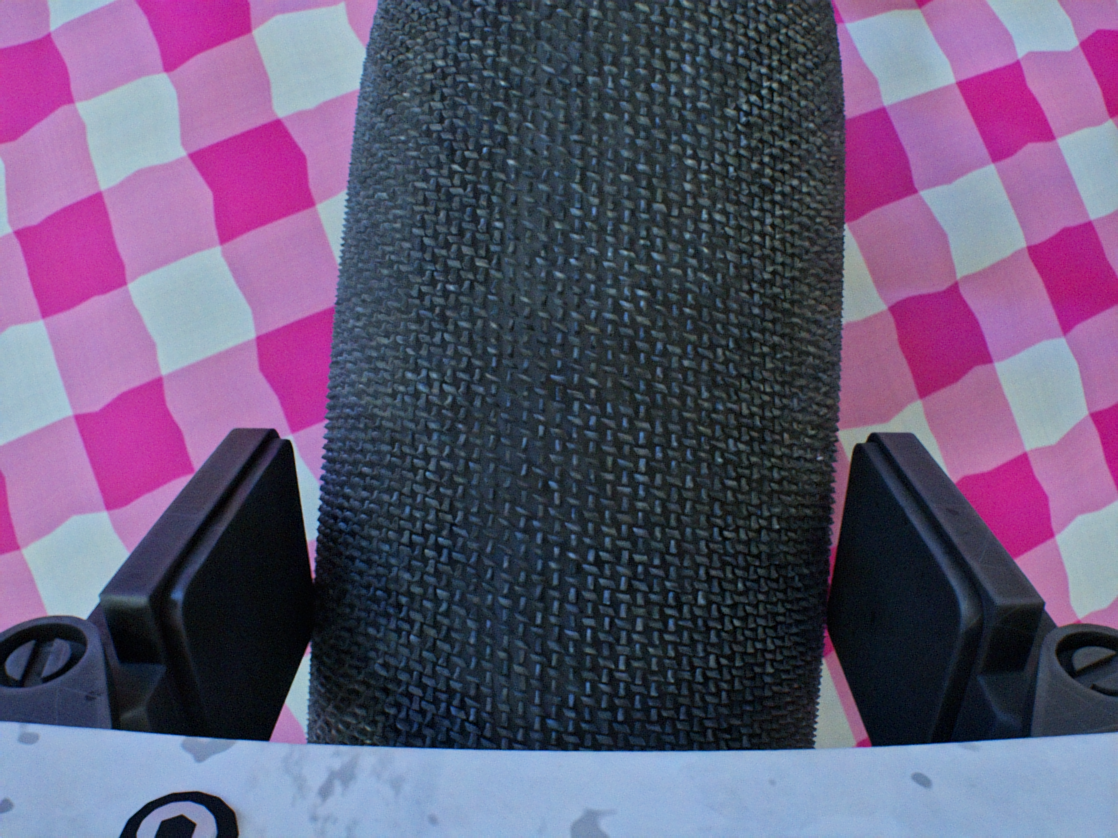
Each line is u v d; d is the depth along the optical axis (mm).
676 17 98
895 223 178
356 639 102
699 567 96
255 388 163
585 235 95
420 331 101
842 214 119
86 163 161
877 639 98
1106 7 187
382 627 100
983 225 180
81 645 74
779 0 104
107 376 160
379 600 101
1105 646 73
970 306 179
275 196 165
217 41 165
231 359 163
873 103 179
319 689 112
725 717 97
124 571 77
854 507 109
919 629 86
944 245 179
